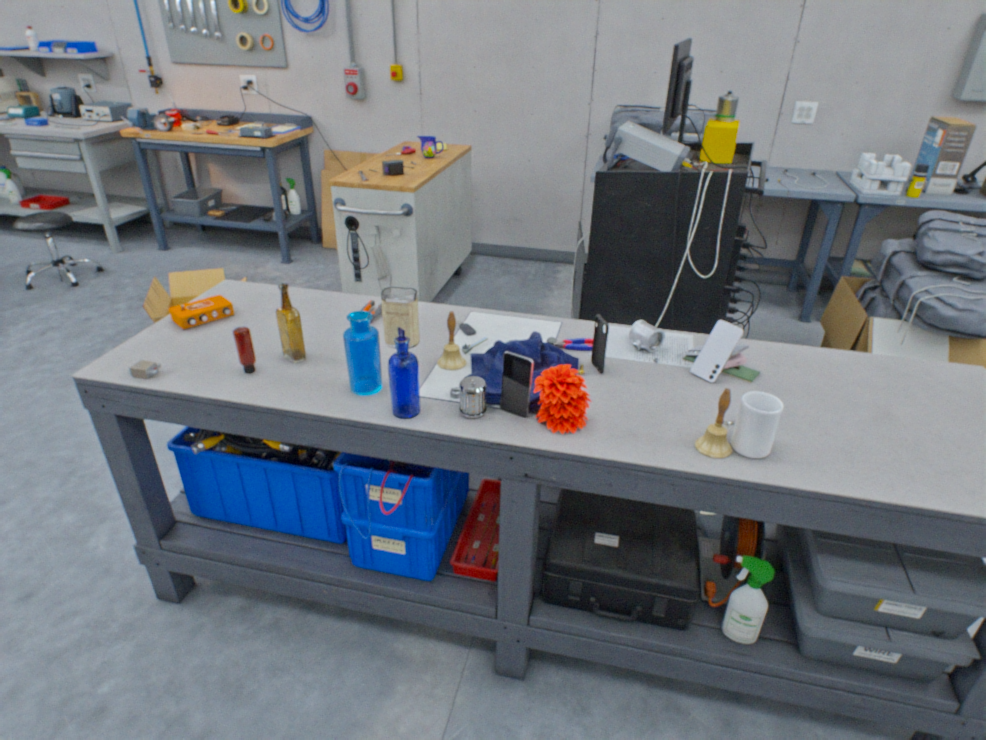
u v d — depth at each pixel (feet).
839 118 13.367
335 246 16.913
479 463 5.053
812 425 5.153
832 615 5.183
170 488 8.656
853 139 13.496
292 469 6.087
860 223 12.375
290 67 15.446
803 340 12.805
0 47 16.071
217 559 6.471
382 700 6.107
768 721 5.997
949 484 4.547
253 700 6.084
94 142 15.466
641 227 9.076
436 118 15.251
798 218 14.507
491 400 5.237
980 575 4.905
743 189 8.361
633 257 9.324
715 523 6.877
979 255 8.607
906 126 13.166
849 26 12.565
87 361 11.570
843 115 13.324
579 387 4.909
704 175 8.450
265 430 5.411
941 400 5.516
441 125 15.305
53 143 15.200
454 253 14.101
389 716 5.973
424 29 14.349
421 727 5.889
